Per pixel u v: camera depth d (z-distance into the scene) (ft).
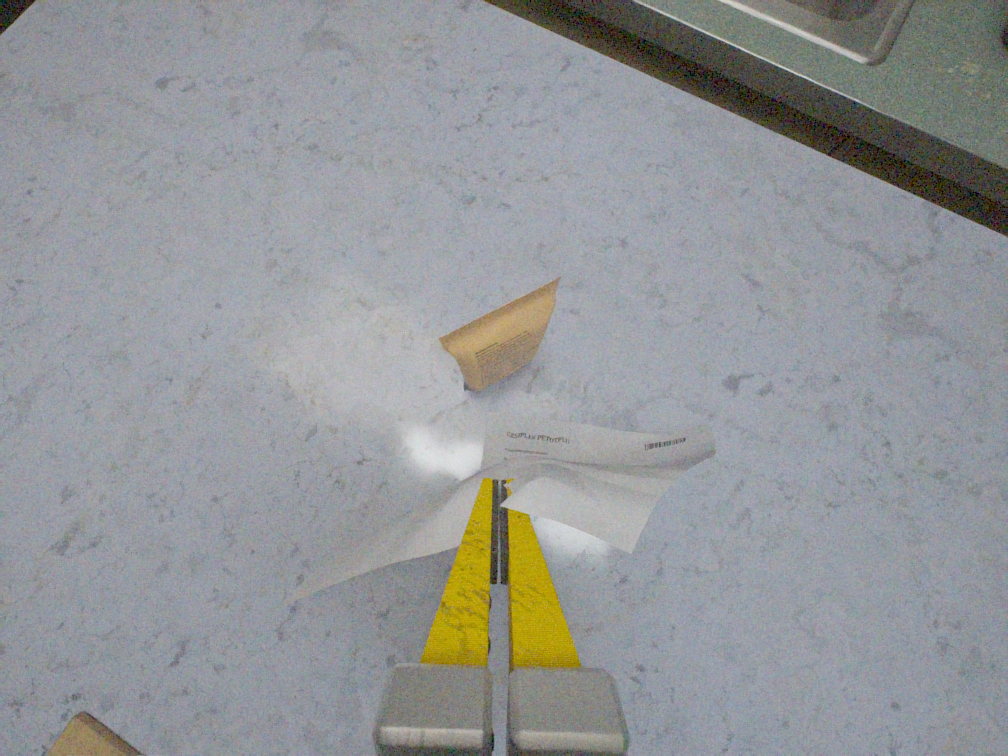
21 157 1.418
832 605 1.113
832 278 1.310
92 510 1.174
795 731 1.053
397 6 1.547
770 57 1.427
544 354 1.263
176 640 1.103
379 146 1.420
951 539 1.147
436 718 0.196
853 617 1.107
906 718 1.058
